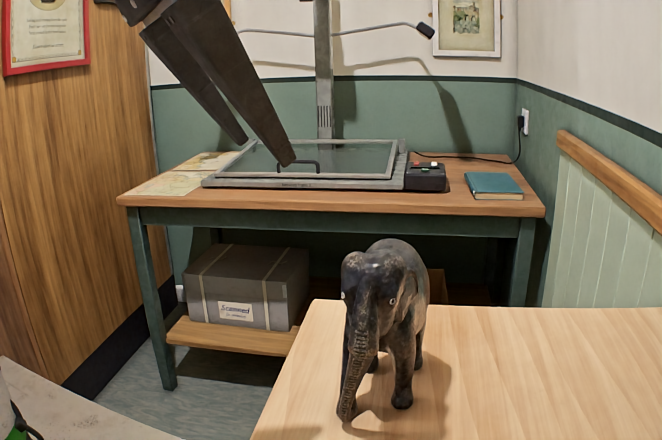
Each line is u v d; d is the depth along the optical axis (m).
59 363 1.486
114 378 1.808
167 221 1.517
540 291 1.401
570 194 1.093
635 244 0.705
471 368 0.477
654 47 0.620
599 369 0.450
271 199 1.404
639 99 0.704
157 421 1.583
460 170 1.663
